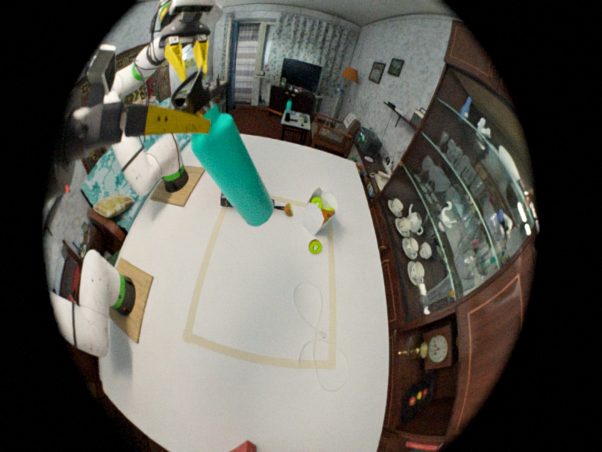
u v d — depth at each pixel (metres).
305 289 0.565
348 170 1.060
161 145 0.471
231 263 0.561
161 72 1.193
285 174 0.887
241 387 0.340
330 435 0.259
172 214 0.607
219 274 0.528
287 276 0.579
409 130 1.063
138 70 0.190
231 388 0.329
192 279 0.491
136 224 0.525
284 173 0.890
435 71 0.522
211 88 2.044
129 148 0.312
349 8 1.040
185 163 0.803
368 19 1.157
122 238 0.818
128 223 0.878
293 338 0.463
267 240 0.643
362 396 0.355
